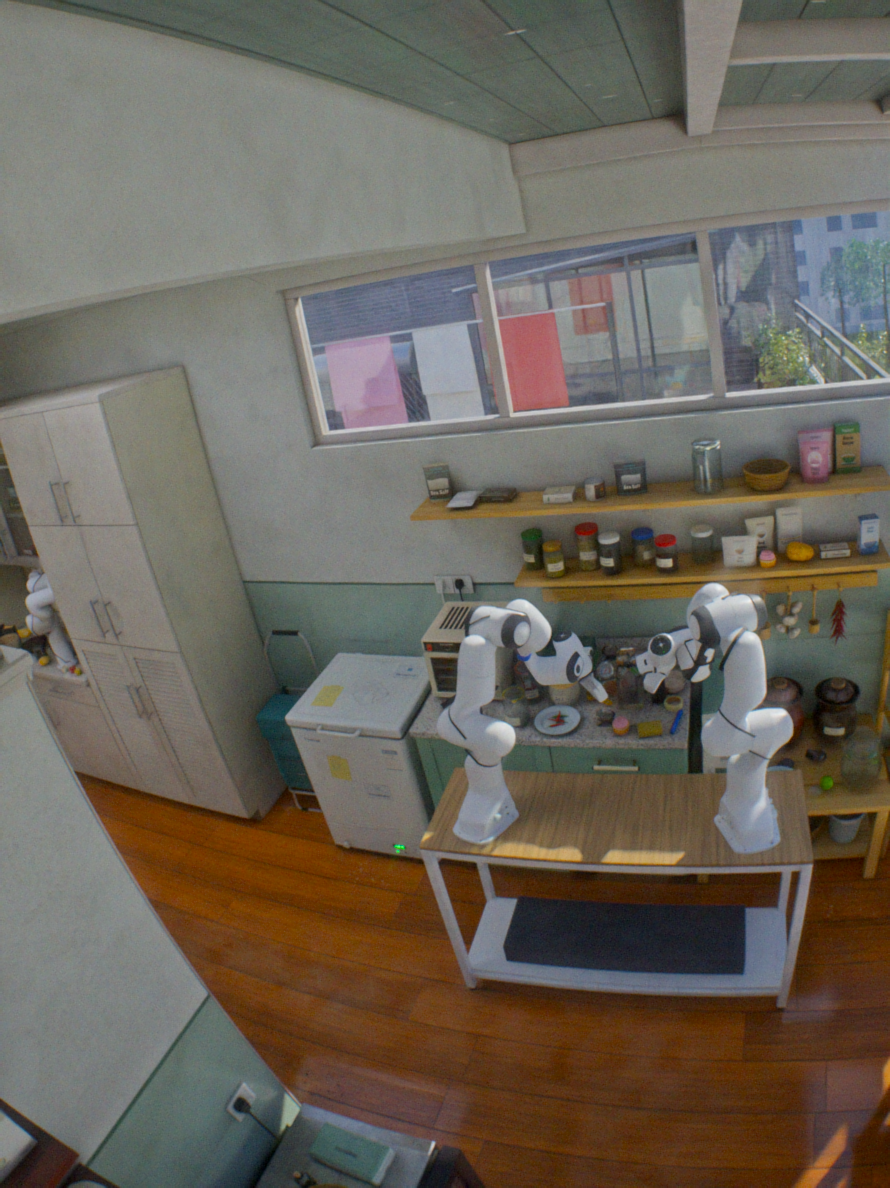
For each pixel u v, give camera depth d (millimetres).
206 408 3145
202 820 3261
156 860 2974
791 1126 1356
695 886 2437
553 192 2406
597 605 2826
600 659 2796
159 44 755
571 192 2387
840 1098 1392
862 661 2538
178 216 793
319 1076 1821
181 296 3013
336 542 3132
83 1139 751
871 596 2456
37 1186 498
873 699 2566
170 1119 947
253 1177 1080
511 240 2502
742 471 2363
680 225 2357
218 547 3240
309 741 2774
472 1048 1899
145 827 3220
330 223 1150
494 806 1961
